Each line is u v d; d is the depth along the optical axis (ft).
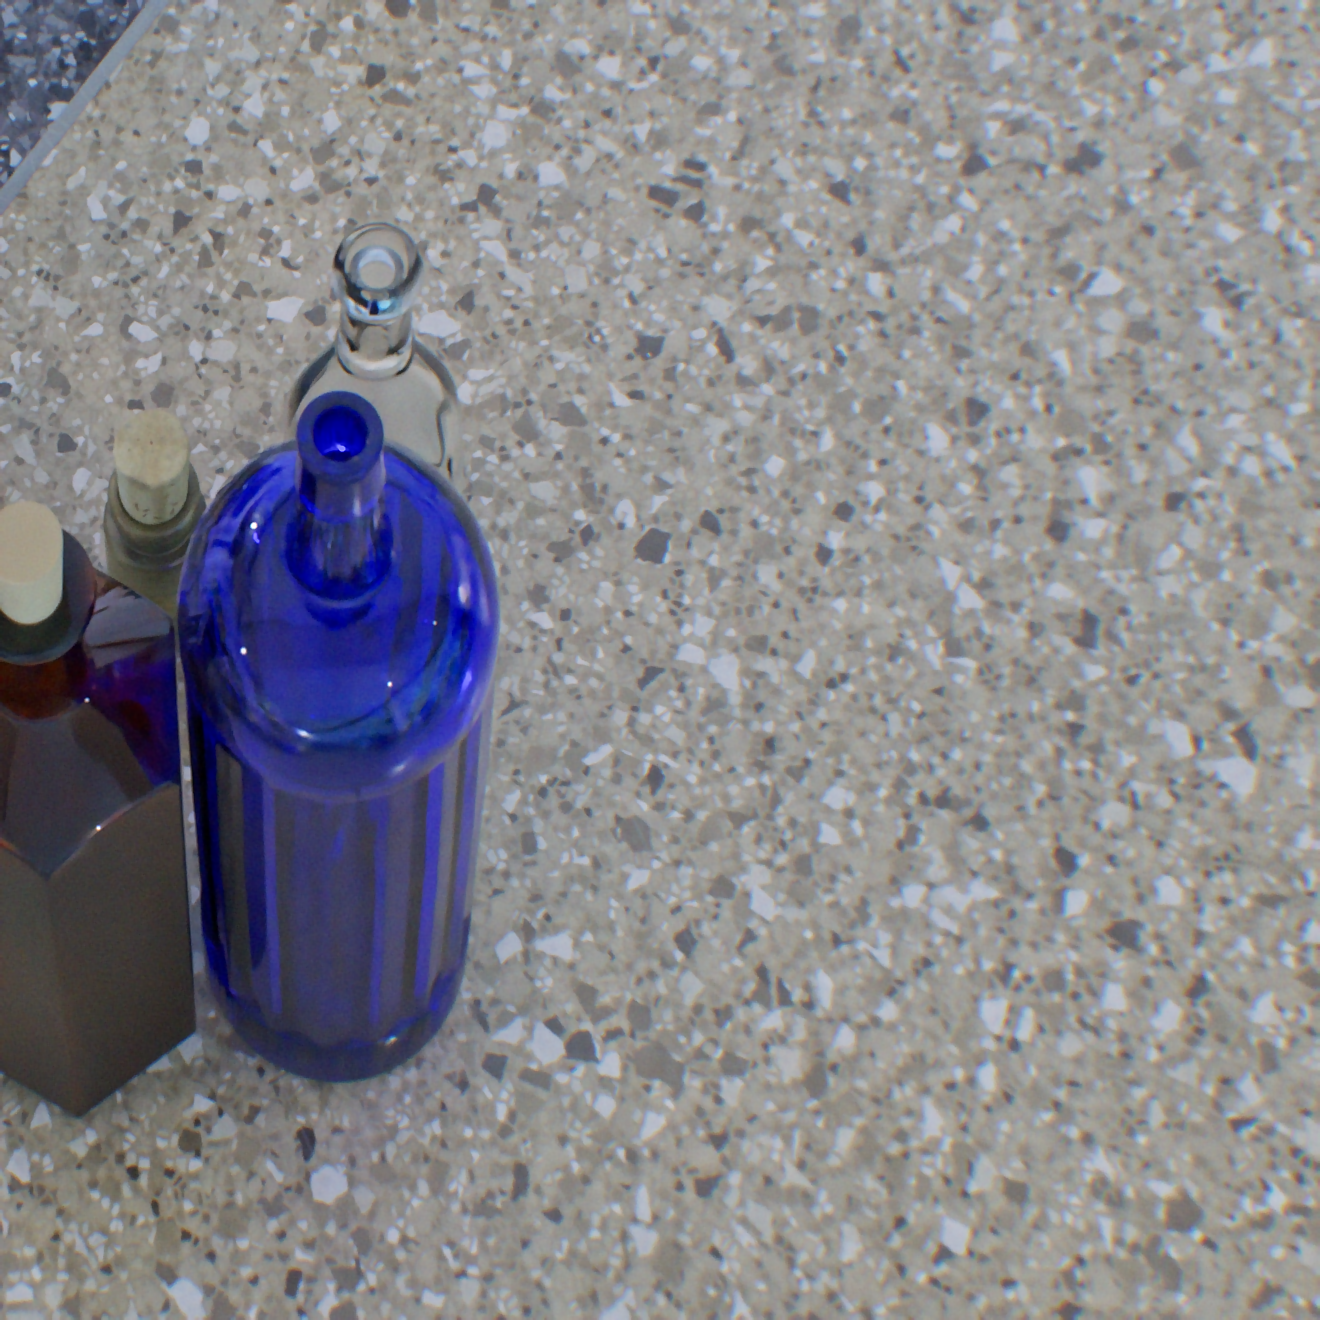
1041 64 3.423
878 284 3.292
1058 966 2.906
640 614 3.114
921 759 3.018
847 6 3.478
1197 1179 2.799
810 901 2.952
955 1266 2.773
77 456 3.243
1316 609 3.074
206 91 3.470
